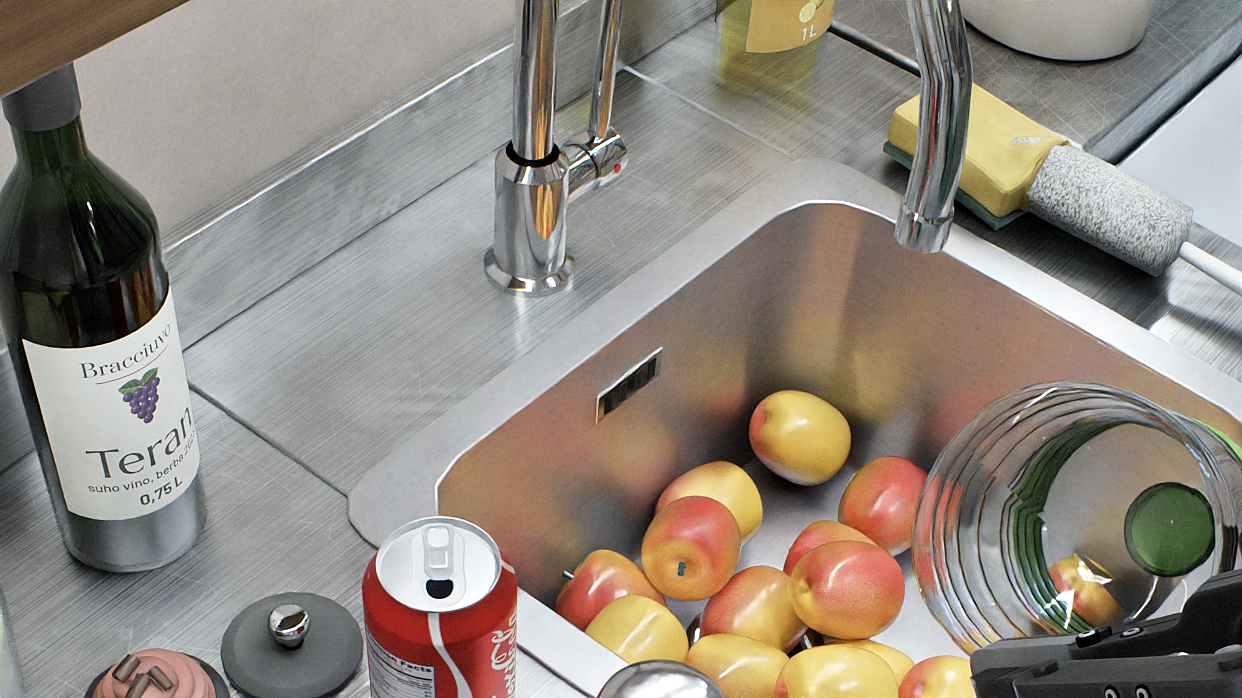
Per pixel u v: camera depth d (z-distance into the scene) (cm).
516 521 99.7
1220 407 99.2
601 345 97.0
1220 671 25.5
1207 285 106.2
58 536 85.5
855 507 112.5
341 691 81.5
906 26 120.4
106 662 81.2
